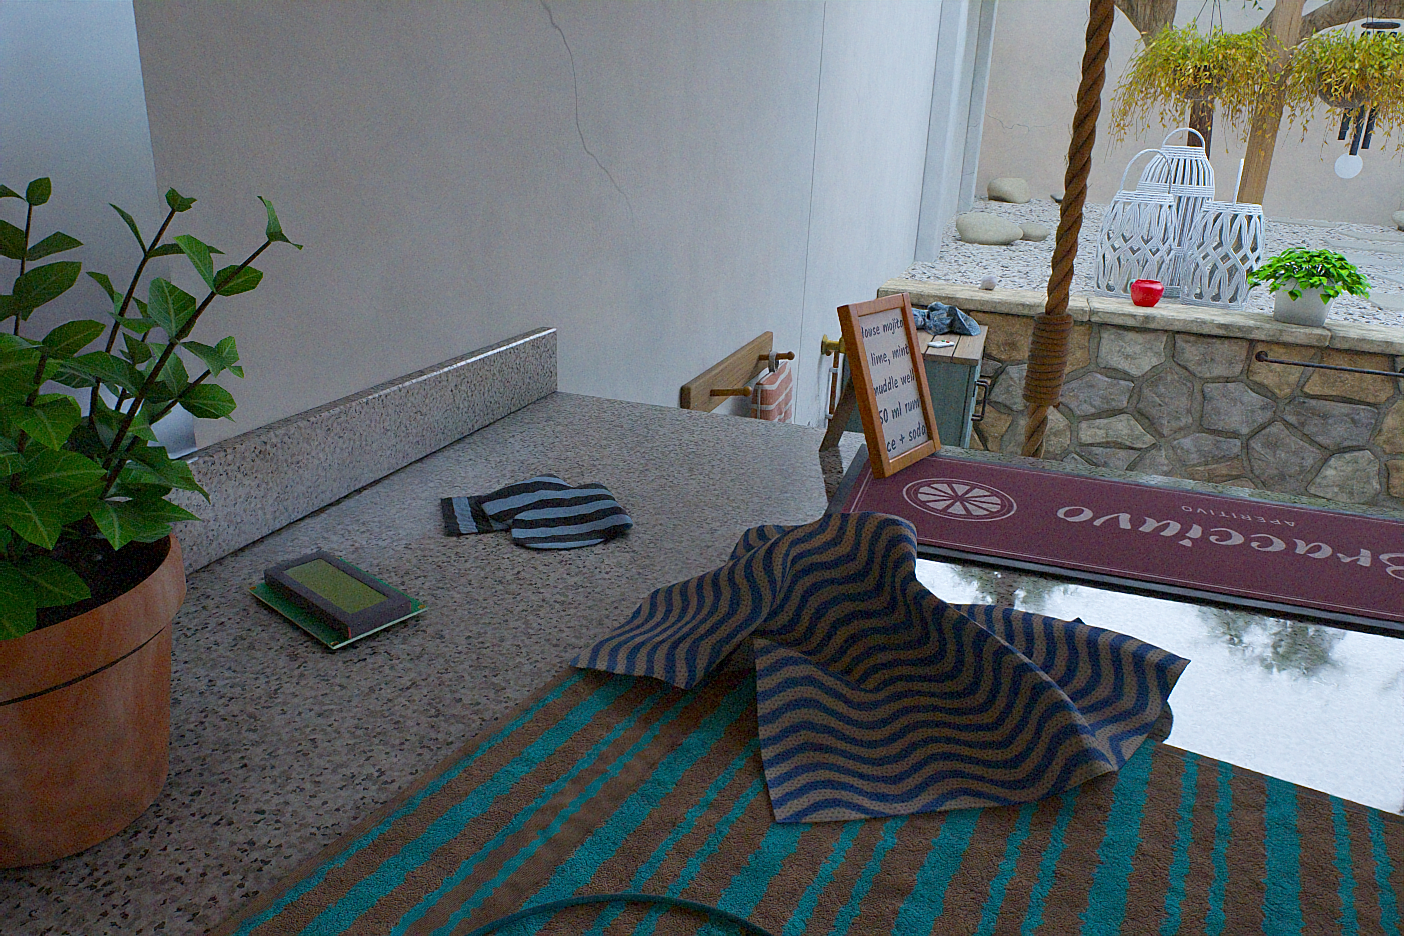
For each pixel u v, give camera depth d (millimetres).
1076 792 379
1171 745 412
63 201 441
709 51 1292
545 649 481
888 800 370
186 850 333
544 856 335
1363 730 432
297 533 605
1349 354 2786
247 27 539
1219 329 2870
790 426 877
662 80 1149
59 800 311
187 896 313
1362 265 4627
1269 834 356
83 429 315
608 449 793
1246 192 3697
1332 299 2812
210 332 551
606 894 316
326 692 435
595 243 1040
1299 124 6714
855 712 421
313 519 627
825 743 403
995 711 416
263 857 333
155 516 333
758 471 754
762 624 494
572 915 310
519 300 899
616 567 576
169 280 508
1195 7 6709
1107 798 376
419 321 751
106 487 321
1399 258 4948
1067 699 392
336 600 496
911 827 357
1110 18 856
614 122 1038
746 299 1662
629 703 430
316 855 330
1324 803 375
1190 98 3623
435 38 711
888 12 2630
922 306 3209
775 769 386
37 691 284
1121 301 3147
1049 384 970
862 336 730
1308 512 699
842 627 487
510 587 545
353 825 351
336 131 626
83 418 340
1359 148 6624
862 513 475
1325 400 2854
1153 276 3208
